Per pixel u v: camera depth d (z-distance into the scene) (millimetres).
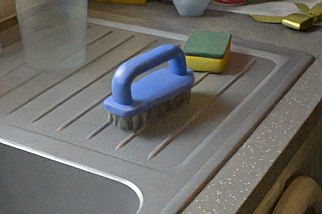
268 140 791
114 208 750
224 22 1157
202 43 992
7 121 870
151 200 689
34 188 815
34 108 900
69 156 773
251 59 1018
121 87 798
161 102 838
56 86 958
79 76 985
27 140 811
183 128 830
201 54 963
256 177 722
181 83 861
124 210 740
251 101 878
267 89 908
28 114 885
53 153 781
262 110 851
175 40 1099
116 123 852
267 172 732
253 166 742
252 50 1037
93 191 759
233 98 902
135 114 810
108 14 1203
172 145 798
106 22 1178
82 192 770
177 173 732
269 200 945
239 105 879
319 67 975
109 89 942
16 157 812
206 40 1002
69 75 987
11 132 830
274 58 1013
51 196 803
